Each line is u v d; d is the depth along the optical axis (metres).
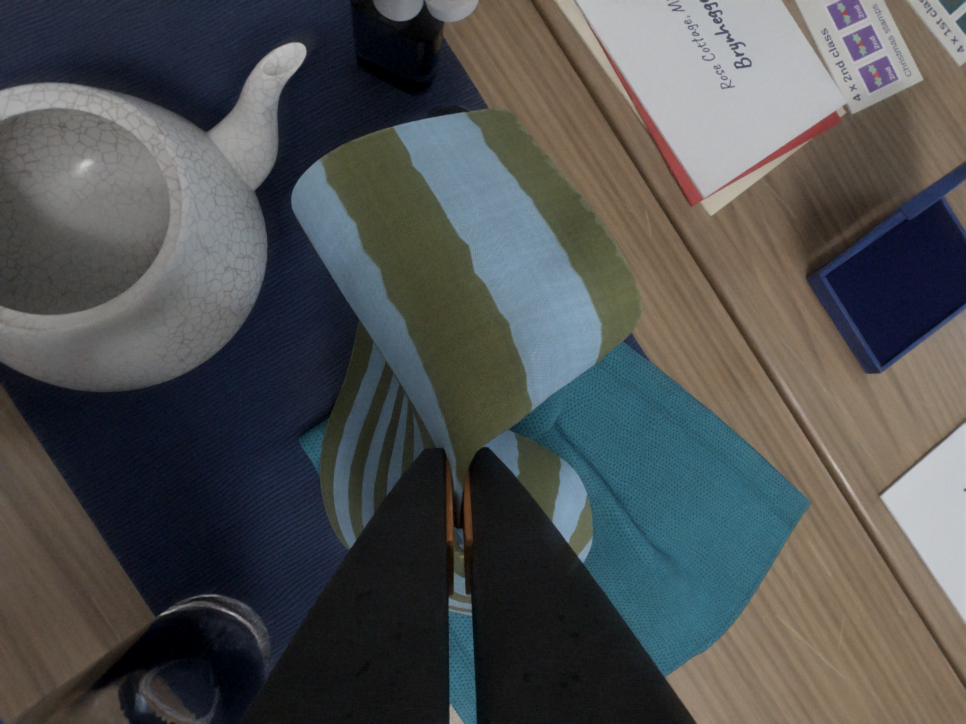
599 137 0.351
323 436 0.301
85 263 0.293
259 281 0.279
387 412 0.247
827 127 0.370
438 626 0.089
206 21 0.318
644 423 0.336
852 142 0.377
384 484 0.215
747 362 0.355
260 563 0.302
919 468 0.364
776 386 0.361
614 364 0.336
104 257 0.295
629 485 0.332
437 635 0.088
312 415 0.311
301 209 0.150
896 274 0.362
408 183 0.141
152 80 0.312
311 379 0.312
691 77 0.356
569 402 0.331
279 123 0.320
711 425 0.344
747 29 0.364
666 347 0.348
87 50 0.308
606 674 0.083
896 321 0.360
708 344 0.352
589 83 0.355
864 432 0.363
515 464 0.195
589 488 0.317
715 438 0.343
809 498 0.354
